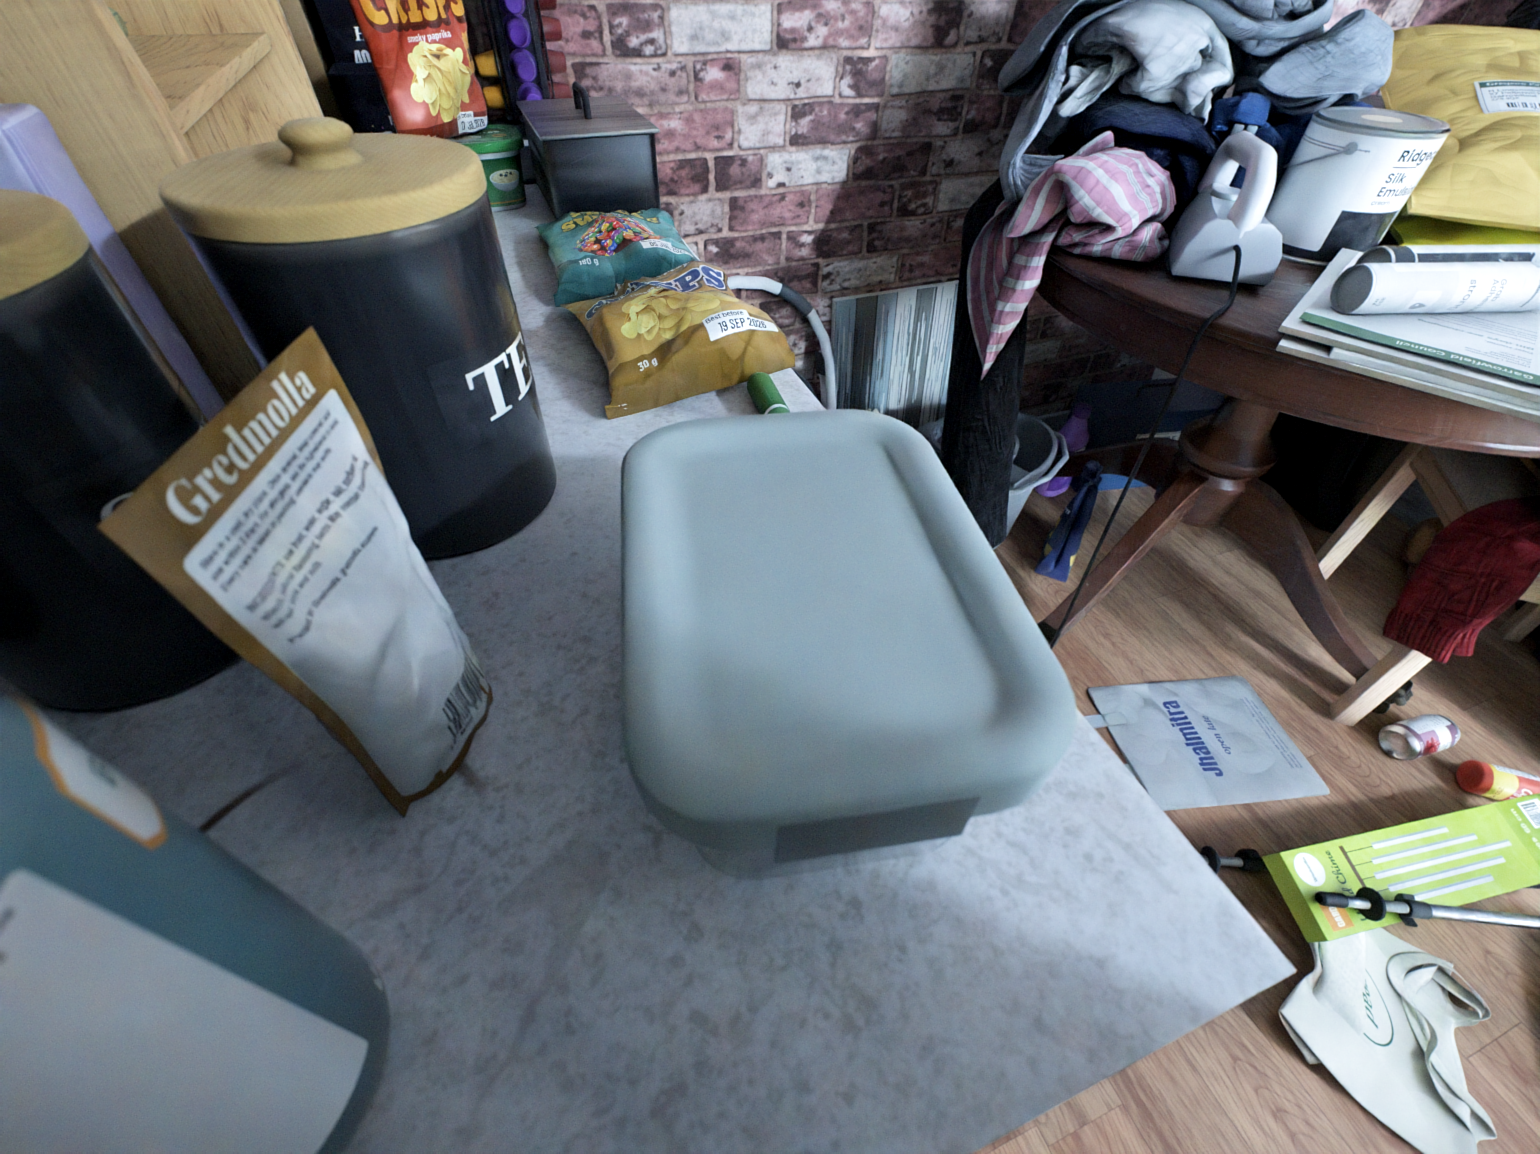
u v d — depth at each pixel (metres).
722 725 0.168
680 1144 0.164
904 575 0.208
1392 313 0.721
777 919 0.201
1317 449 1.636
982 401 1.146
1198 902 0.206
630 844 0.217
